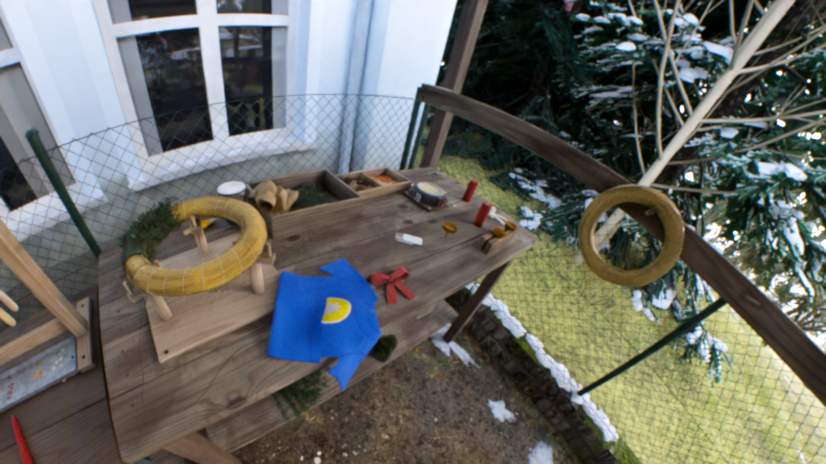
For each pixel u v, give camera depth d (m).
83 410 0.489
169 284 0.396
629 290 2.260
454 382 1.429
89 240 0.783
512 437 1.251
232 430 0.997
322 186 0.868
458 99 0.793
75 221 0.705
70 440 0.444
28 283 0.399
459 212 0.942
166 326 0.519
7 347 0.459
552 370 1.270
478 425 1.287
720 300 0.503
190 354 0.501
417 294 0.651
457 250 0.784
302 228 0.745
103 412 0.496
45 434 0.437
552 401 1.261
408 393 1.372
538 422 1.306
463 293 1.580
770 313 0.266
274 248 0.704
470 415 1.318
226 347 0.519
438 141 1.108
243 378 0.485
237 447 0.961
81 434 0.457
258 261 0.510
